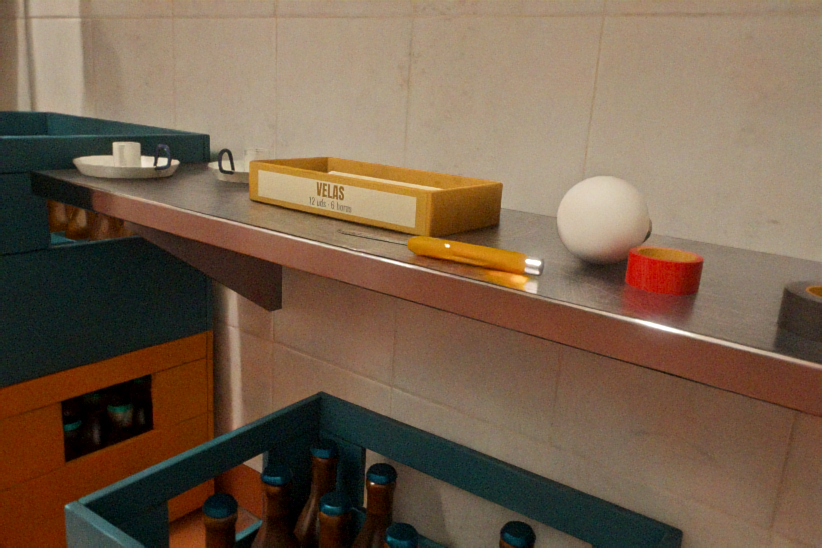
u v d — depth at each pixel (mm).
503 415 729
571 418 681
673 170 584
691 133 571
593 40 606
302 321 890
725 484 603
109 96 1063
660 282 409
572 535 636
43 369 793
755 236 555
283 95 842
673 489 631
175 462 639
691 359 346
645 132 593
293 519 794
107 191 640
